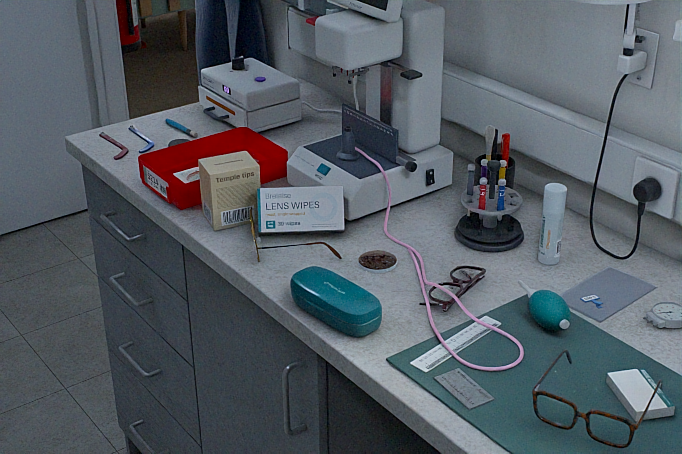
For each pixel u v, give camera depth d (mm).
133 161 2053
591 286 1615
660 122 1635
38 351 3029
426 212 1846
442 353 1453
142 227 2010
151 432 2338
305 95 2365
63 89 3578
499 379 1402
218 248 1738
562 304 1480
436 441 1328
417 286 1623
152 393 2253
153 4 5146
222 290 1787
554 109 1782
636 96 1658
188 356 2012
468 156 2045
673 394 1369
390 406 1397
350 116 1911
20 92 3488
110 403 2809
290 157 1920
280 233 1769
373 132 1865
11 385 2886
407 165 1801
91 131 2191
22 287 3347
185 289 1923
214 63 2622
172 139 2149
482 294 1601
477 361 1439
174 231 1833
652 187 1596
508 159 1852
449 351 1451
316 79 2414
